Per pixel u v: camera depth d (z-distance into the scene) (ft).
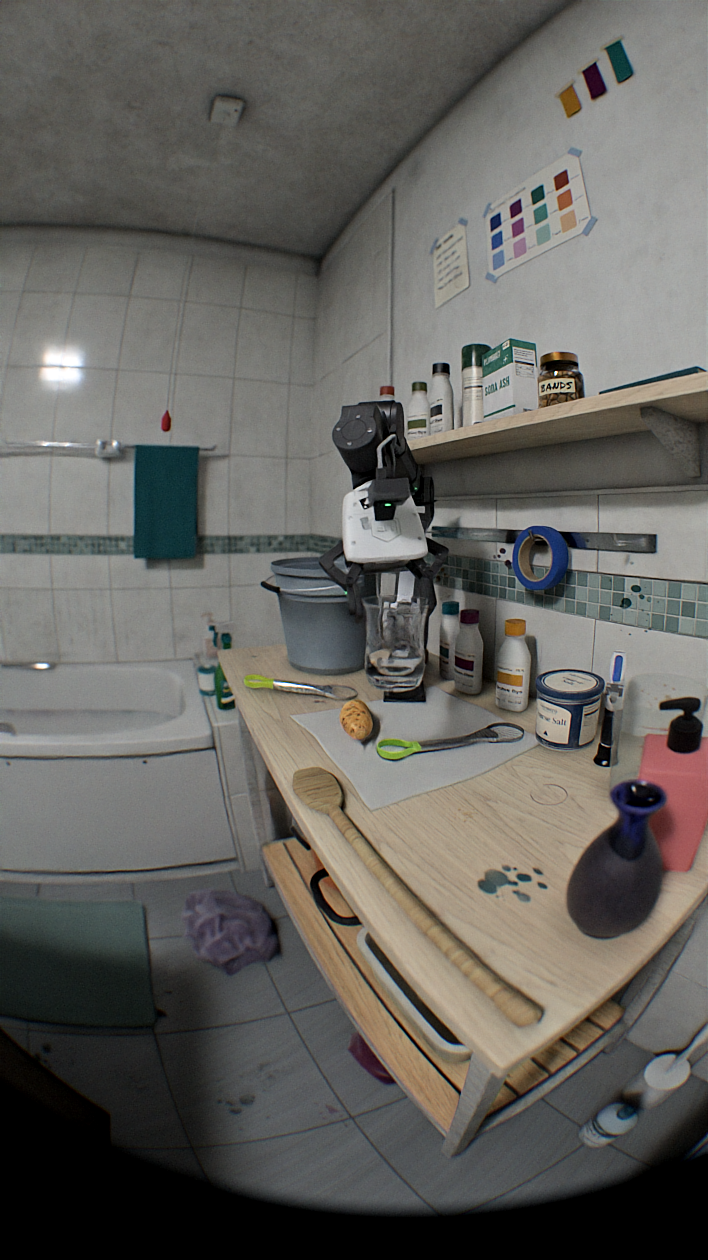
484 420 2.608
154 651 5.087
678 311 1.815
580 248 2.313
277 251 6.145
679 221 1.727
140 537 4.883
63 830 2.508
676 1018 1.040
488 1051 0.419
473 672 2.647
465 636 2.699
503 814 1.409
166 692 4.734
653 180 1.807
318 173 4.432
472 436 2.338
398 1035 1.303
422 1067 1.042
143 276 5.064
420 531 1.805
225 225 5.296
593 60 1.930
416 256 3.960
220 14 1.985
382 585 4.355
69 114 2.542
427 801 1.525
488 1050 0.422
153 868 2.966
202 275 5.520
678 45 1.388
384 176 4.559
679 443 1.641
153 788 3.064
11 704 3.748
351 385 5.117
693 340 1.761
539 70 2.373
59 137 2.794
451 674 2.904
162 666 4.912
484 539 3.034
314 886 1.218
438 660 3.352
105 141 3.130
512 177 2.770
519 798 1.508
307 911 2.441
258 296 5.972
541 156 2.498
